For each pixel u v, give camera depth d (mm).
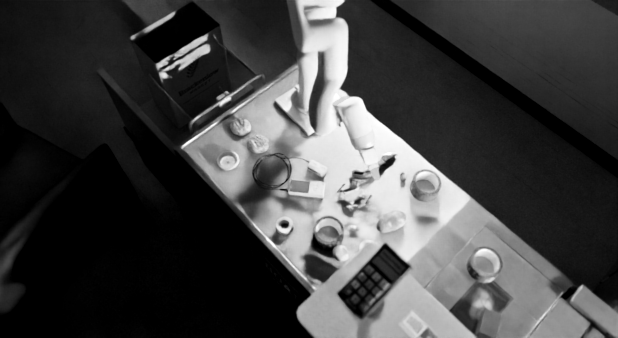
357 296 1205
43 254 1909
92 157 1979
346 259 1620
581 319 1559
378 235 1687
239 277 2490
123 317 2380
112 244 2564
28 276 1883
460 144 2920
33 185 2161
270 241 1668
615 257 2586
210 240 2586
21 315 1939
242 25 3370
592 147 2842
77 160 2296
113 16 3387
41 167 2218
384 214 1684
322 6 1426
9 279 1802
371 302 1195
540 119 3006
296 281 1596
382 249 1242
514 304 1578
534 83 2887
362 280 1216
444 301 1578
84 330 2346
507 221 2676
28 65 3154
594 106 2680
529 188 2781
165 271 2498
